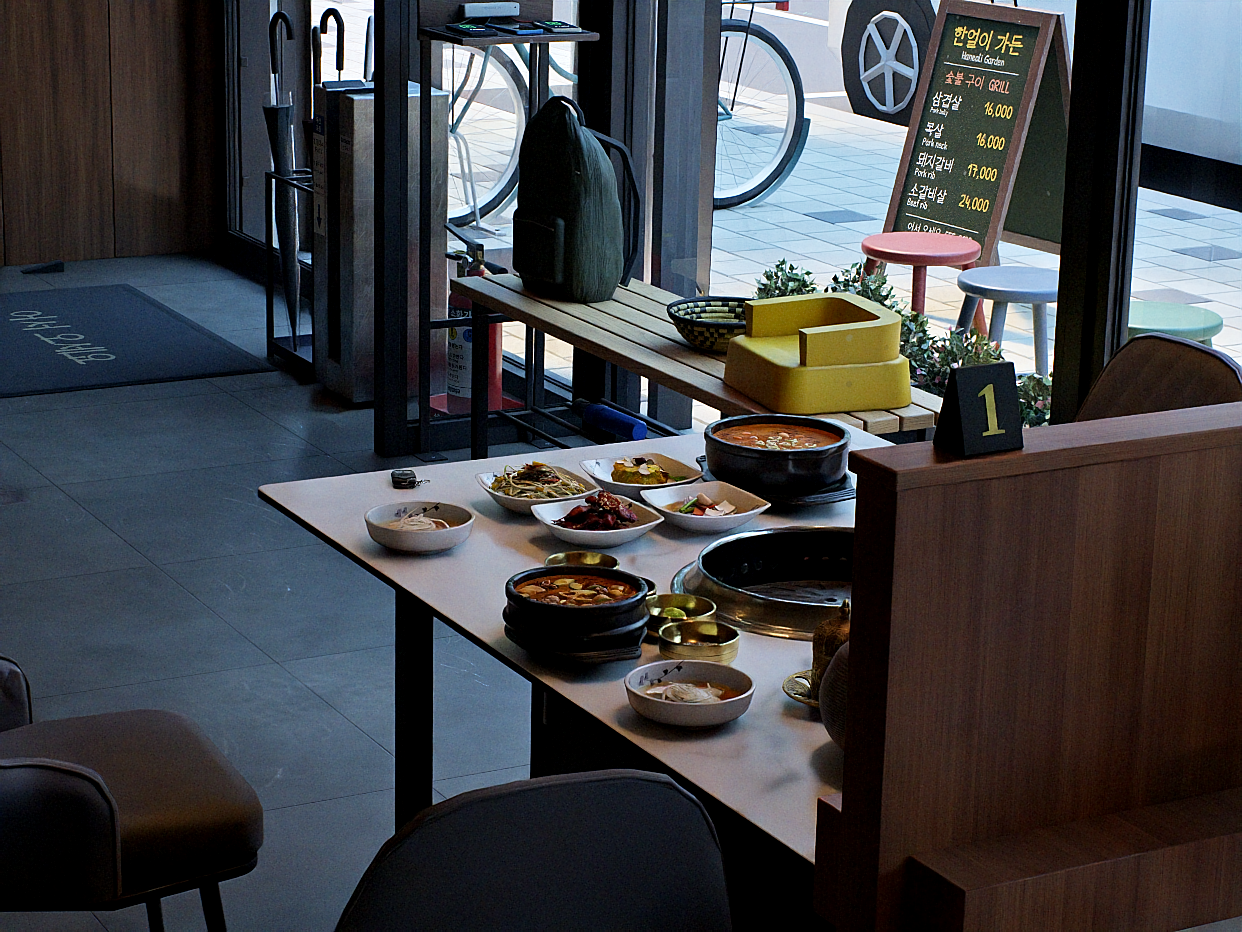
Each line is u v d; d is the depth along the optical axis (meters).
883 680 2.343
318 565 5.825
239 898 4.230
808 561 3.509
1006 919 2.353
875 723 2.361
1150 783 2.508
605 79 6.629
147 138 8.798
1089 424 2.442
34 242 8.706
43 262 8.735
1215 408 2.507
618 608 3.043
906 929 2.409
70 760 3.499
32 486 6.343
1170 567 2.456
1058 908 2.378
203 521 6.110
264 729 4.911
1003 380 2.349
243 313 8.112
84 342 7.697
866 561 2.346
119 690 5.084
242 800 3.404
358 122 6.873
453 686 5.142
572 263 6.187
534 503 3.575
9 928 4.112
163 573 5.751
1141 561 2.439
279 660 5.258
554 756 3.453
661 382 5.634
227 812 3.374
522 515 3.624
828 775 2.780
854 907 2.422
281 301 8.279
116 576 5.725
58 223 8.727
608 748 3.323
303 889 4.267
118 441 6.731
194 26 8.782
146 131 8.790
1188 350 3.938
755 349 5.422
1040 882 2.361
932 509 2.316
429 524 3.510
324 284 7.131
